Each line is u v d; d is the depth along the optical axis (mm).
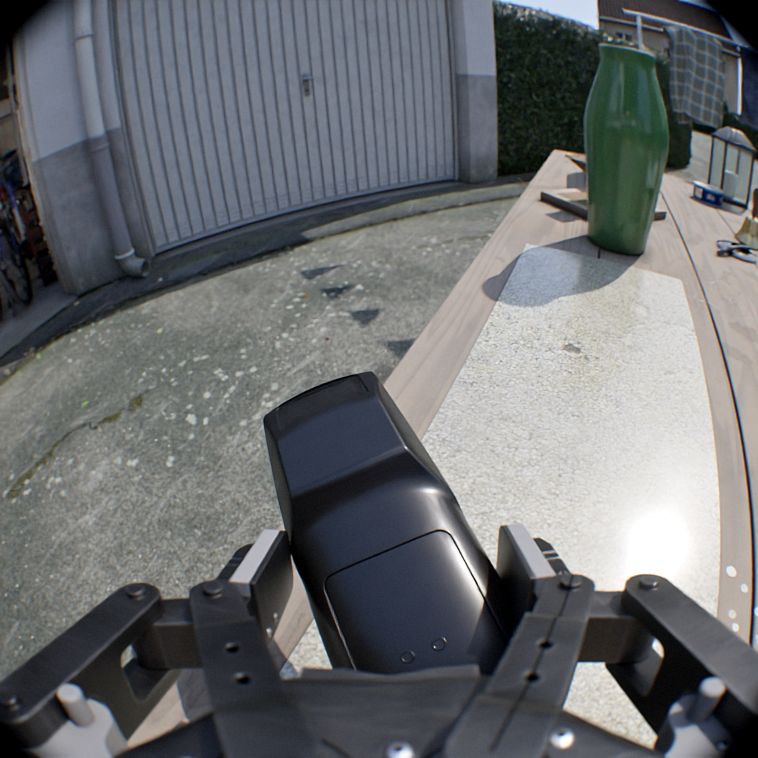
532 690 53
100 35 1615
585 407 321
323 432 153
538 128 3537
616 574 215
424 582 118
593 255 538
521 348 384
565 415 317
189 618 89
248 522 1144
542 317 421
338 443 148
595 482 267
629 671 77
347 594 120
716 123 1567
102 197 2138
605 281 477
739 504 232
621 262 523
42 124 1750
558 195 704
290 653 200
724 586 191
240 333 1871
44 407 1587
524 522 251
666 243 584
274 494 1215
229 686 56
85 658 61
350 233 2678
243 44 2232
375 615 114
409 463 141
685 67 1459
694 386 327
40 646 796
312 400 171
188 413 1499
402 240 2533
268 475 1269
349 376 180
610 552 227
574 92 3460
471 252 2354
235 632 71
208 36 2079
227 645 67
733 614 174
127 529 1123
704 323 406
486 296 459
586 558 226
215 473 1283
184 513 1170
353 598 119
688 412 305
